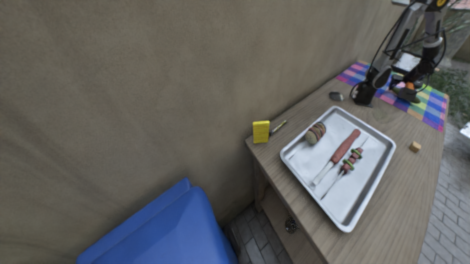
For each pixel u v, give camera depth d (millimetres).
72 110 213
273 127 591
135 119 294
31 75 155
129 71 245
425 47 409
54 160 224
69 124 218
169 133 366
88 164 272
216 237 297
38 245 265
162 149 377
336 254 286
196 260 255
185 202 340
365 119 547
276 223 806
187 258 256
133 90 265
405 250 259
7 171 177
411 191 335
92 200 316
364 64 894
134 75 253
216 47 326
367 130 487
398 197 333
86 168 273
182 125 378
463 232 711
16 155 178
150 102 297
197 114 390
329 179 402
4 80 138
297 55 525
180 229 293
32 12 131
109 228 393
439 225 776
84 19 172
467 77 1924
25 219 225
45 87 173
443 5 304
